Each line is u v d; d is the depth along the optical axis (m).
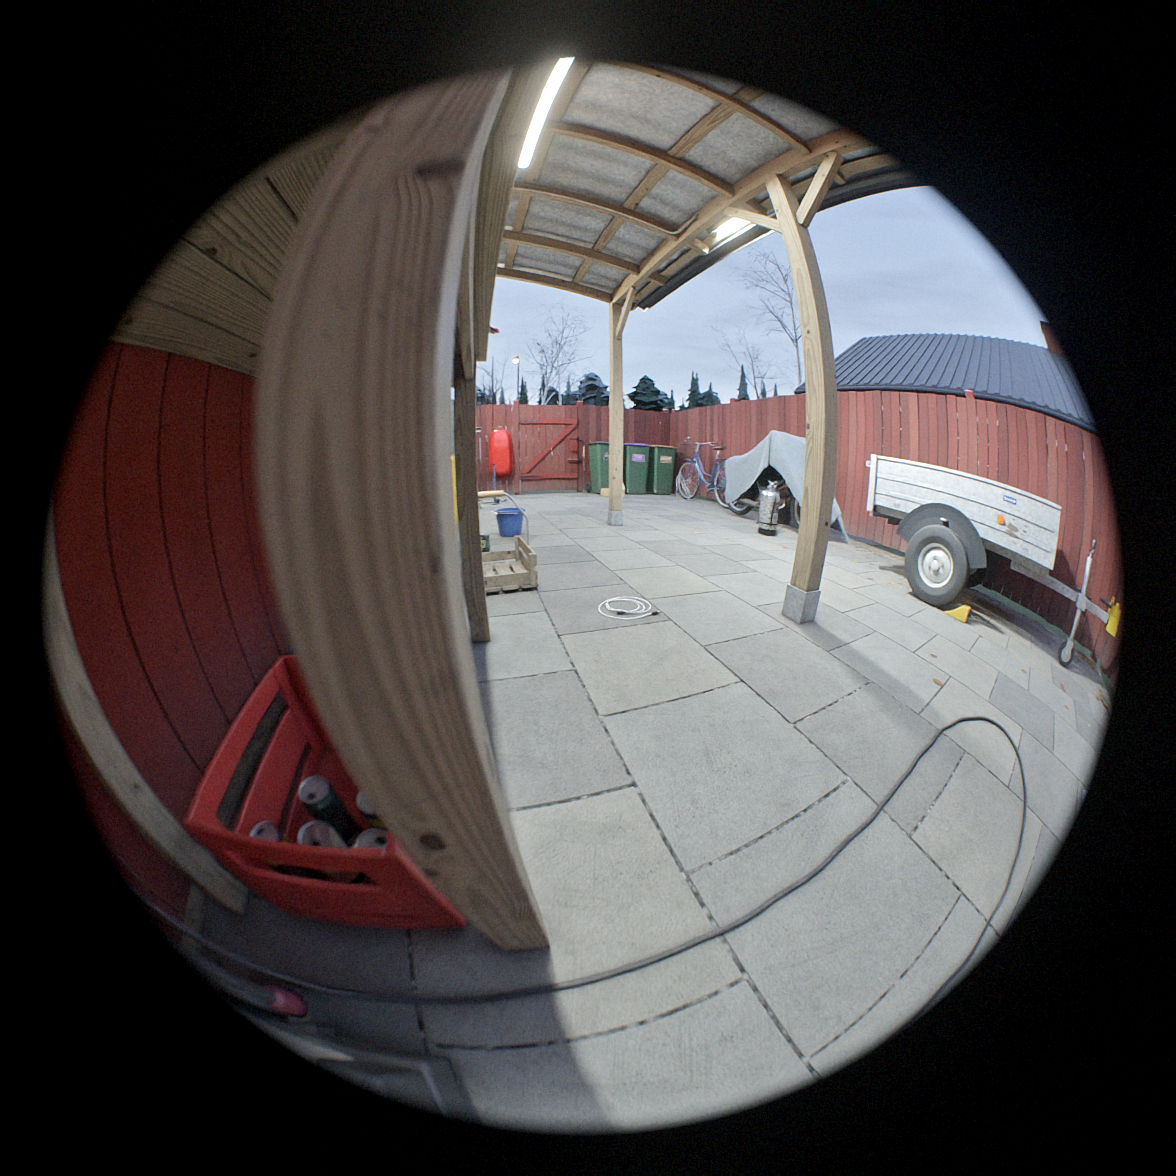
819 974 0.150
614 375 2.468
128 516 0.149
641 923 0.301
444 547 0.096
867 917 0.200
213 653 0.384
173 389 0.178
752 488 3.567
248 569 0.534
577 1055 0.108
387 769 0.110
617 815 0.485
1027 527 0.588
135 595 0.178
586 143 0.510
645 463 6.017
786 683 0.800
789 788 0.490
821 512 0.984
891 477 1.513
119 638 0.134
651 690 0.813
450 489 0.121
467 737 0.115
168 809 0.141
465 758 0.118
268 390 0.056
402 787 0.115
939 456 1.745
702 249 1.248
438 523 0.089
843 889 0.267
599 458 5.762
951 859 0.194
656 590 1.462
